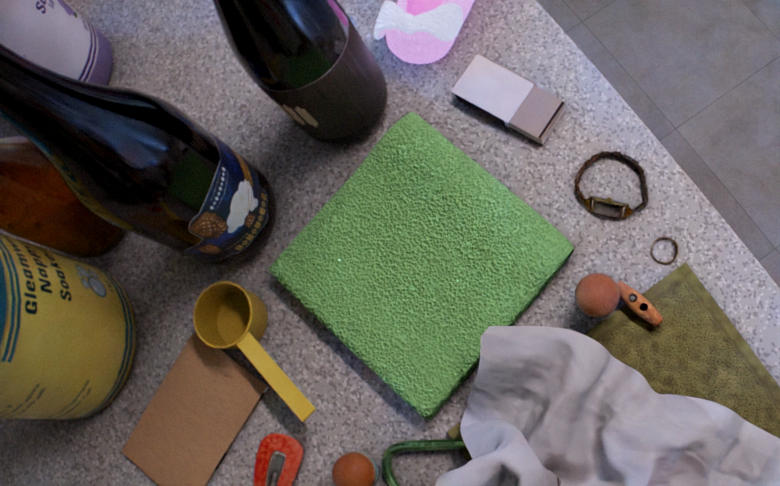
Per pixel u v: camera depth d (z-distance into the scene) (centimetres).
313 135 49.1
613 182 51.2
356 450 48.1
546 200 50.9
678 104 149.6
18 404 38.2
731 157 147.8
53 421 48.1
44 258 40.5
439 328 48.2
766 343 49.4
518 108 50.9
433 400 47.2
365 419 48.4
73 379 42.1
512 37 53.0
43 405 40.7
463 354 48.0
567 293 49.9
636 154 51.5
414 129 49.3
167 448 47.5
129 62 52.9
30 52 42.5
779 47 152.0
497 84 51.1
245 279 49.9
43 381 39.0
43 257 40.5
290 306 49.6
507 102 50.9
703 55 151.5
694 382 48.5
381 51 52.8
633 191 51.1
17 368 36.2
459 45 52.9
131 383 48.6
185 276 50.0
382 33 51.8
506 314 48.6
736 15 153.2
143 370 48.8
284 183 51.1
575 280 50.0
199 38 53.2
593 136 51.7
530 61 52.6
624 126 51.8
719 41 152.1
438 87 52.3
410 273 48.8
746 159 147.8
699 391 48.4
